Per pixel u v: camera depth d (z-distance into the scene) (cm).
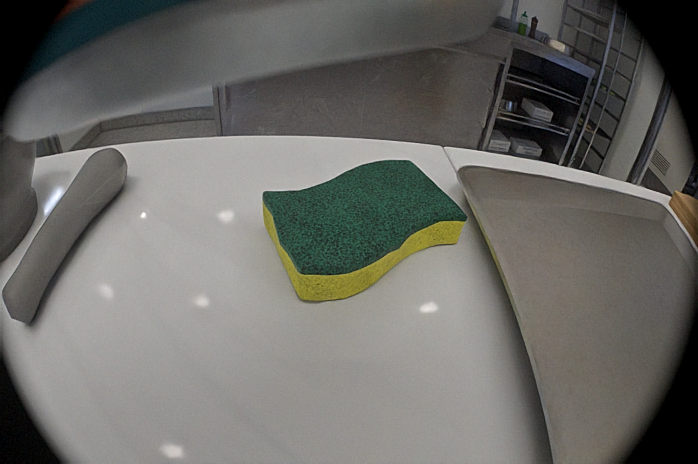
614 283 18.8
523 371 14.3
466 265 19.5
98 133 209.2
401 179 21.0
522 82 153.3
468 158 29.4
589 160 208.2
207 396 12.5
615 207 25.8
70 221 16.0
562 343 15.3
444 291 18.0
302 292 16.4
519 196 24.7
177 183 23.4
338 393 13.4
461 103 163.7
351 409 12.9
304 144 28.5
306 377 13.9
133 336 14.0
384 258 16.8
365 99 163.1
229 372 13.6
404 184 20.6
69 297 14.7
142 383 12.3
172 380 12.8
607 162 185.7
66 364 11.7
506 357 14.9
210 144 27.9
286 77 149.9
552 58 134.8
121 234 19.0
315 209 18.2
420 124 173.5
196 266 17.8
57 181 23.2
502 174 24.2
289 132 172.1
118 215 20.3
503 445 11.4
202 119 221.4
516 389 13.5
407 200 19.4
